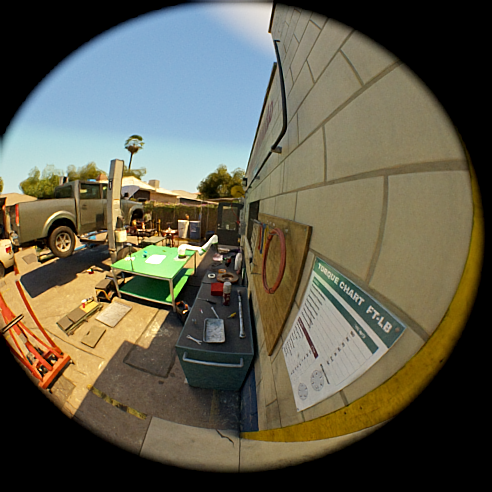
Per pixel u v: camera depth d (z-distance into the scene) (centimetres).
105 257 403.2
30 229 97.6
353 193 22.8
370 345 11.6
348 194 24.4
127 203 423.8
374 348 10.5
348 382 10.8
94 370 68.7
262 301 87.1
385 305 12.5
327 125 27.4
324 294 29.4
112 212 280.6
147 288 253.1
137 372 96.7
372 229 18.0
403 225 11.4
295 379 27.0
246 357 72.2
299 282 44.3
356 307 18.2
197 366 77.2
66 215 191.1
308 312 34.6
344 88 14.7
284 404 24.2
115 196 281.8
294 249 49.4
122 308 204.3
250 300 148.5
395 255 12.6
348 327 18.4
